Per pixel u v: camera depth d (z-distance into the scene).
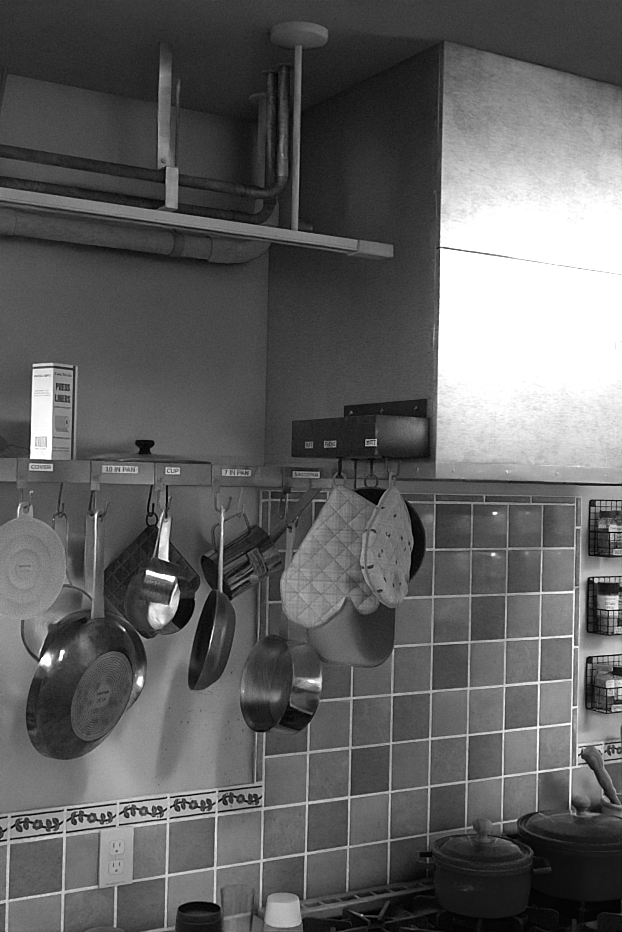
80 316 2.409
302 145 2.512
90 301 2.420
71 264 2.399
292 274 2.534
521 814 2.980
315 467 2.431
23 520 2.021
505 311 2.169
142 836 2.464
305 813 2.663
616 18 1.995
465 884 2.551
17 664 2.343
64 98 2.392
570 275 2.250
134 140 2.468
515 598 2.971
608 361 2.299
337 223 2.386
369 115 2.298
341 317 2.364
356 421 2.098
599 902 2.710
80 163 2.037
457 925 2.628
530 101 2.202
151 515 2.374
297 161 2.080
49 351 2.376
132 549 2.357
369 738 2.750
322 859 2.685
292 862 2.645
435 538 2.847
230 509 2.580
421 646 2.826
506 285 2.171
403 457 2.129
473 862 2.544
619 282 2.314
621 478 2.314
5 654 2.330
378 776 2.762
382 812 2.768
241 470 2.251
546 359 2.219
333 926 2.520
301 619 2.151
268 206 2.275
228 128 2.579
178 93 2.340
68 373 2.107
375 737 2.758
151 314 2.487
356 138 2.335
